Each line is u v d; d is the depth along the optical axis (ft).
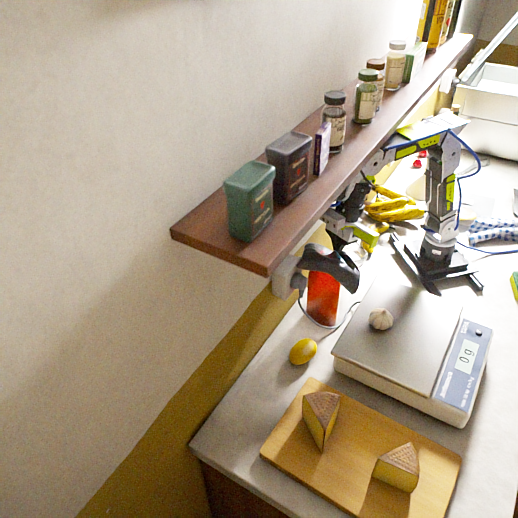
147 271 2.182
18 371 1.706
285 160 2.115
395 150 3.185
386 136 2.918
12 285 1.558
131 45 1.654
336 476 2.936
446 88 6.687
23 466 1.897
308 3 2.645
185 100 2.007
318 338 3.879
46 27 1.362
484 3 7.775
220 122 2.289
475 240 4.743
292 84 2.809
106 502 2.568
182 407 2.992
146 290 2.226
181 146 2.088
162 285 2.330
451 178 3.691
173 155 2.061
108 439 2.374
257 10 2.242
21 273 1.573
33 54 1.355
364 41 3.598
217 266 2.763
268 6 2.311
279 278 3.470
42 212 1.564
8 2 1.248
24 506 1.985
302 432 3.166
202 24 1.939
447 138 3.380
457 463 2.986
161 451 2.944
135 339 2.284
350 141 2.809
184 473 3.388
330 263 3.446
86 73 1.532
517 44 8.070
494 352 3.739
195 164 2.226
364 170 3.125
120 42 1.609
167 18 1.759
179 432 3.079
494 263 4.560
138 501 2.901
